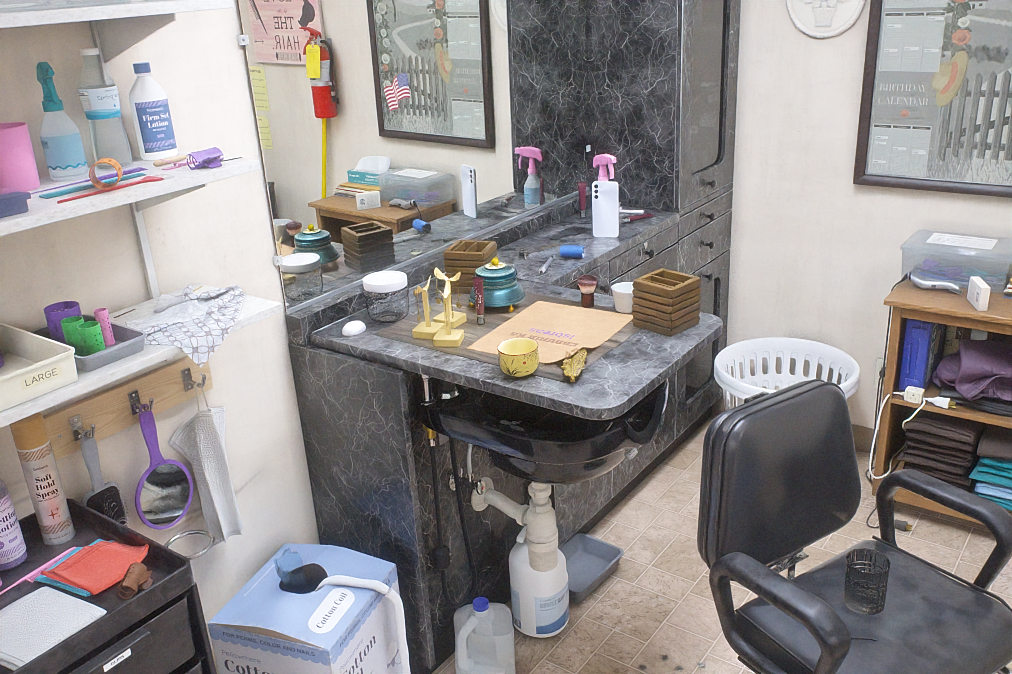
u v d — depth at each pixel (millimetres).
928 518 2958
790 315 3349
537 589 2466
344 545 2340
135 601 1447
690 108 2905
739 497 1855
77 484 1813
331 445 2224
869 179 2991
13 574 1578
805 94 3048
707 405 3493
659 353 1950
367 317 2244
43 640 1389
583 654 2467
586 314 2177
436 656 2435
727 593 1830
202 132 1894
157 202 1742
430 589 2335
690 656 2439
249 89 1968
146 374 1880
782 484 1905
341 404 2145
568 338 2047
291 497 2294
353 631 2014
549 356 1960
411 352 2027
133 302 1838
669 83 2845
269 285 2111
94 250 1751
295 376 2214
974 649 1739
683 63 2808
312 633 1958
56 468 1628
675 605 2630
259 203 2045
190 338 1637
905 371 2836
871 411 3293
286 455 2253
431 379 2061
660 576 2755
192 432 1980
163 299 1826
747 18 3075
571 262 2558
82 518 1722
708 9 3118
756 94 3144
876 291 3134
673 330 2027
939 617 1805
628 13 2846
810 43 2984
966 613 1813
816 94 3027
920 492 1963
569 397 1779
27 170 1523
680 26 2764
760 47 3082
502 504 2375
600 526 3011
